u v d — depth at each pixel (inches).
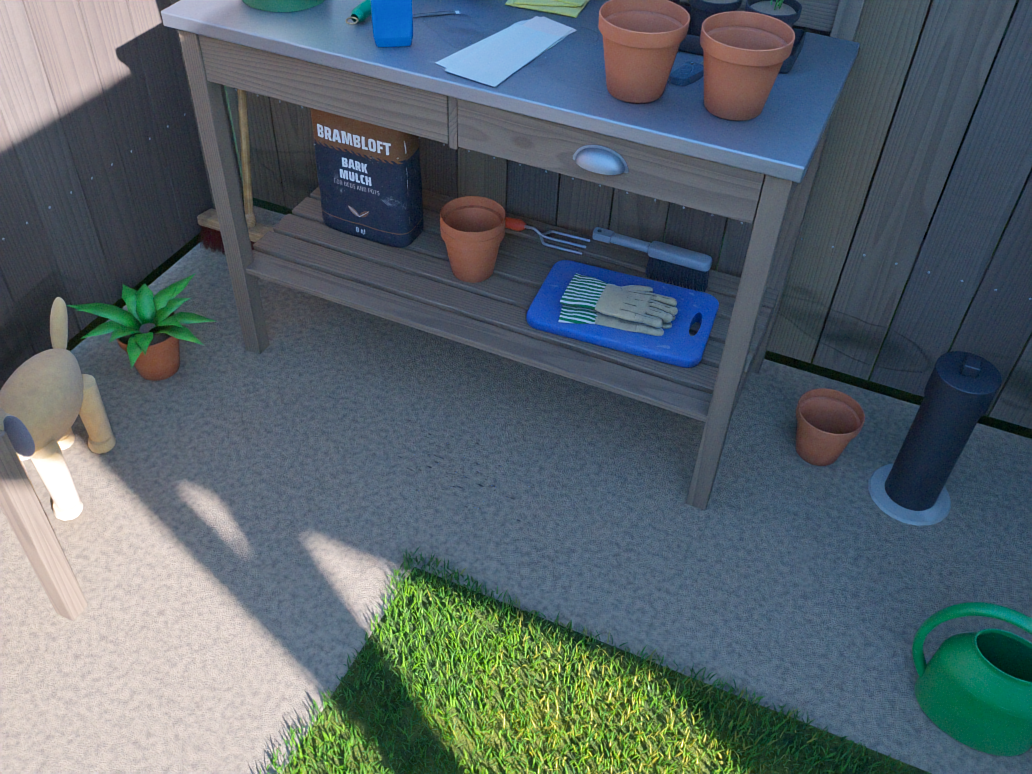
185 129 102.70
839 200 85.31
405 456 88.42
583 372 81.72
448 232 85.90
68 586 73.05
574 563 80.49
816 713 71.51
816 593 79.13
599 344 83.86
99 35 88.06
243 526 82.12
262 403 92.70
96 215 94.63
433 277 90.68
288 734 68.90
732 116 63.89
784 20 67.91
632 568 80.32
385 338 100.04
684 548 81.97
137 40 92.52
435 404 93.37
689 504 85.36
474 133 69.90
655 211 93.84
